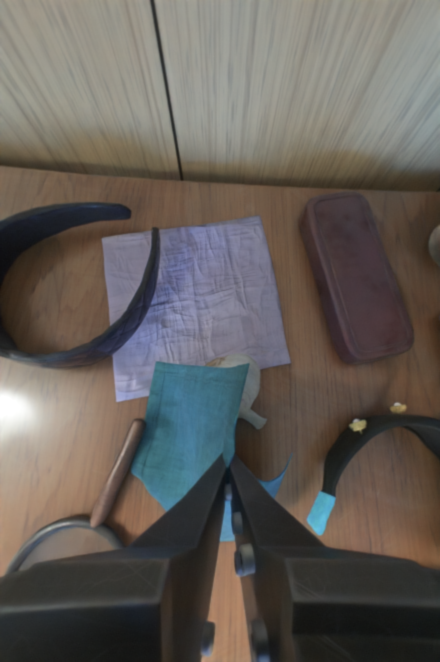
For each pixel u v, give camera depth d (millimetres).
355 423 197
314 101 237
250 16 191
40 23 198
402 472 230
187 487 203
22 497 211
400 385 246
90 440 222
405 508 225
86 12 192
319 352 248
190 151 282
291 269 263
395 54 210
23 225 230
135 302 213
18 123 263
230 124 255
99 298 247
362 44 205
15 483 213
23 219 226
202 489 86
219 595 205
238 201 275
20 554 196
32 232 240
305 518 219
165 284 251
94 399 229
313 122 253
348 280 237
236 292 247
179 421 216
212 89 229
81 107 246
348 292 235
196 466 169
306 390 240
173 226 265
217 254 261
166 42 204
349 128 259
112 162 296
